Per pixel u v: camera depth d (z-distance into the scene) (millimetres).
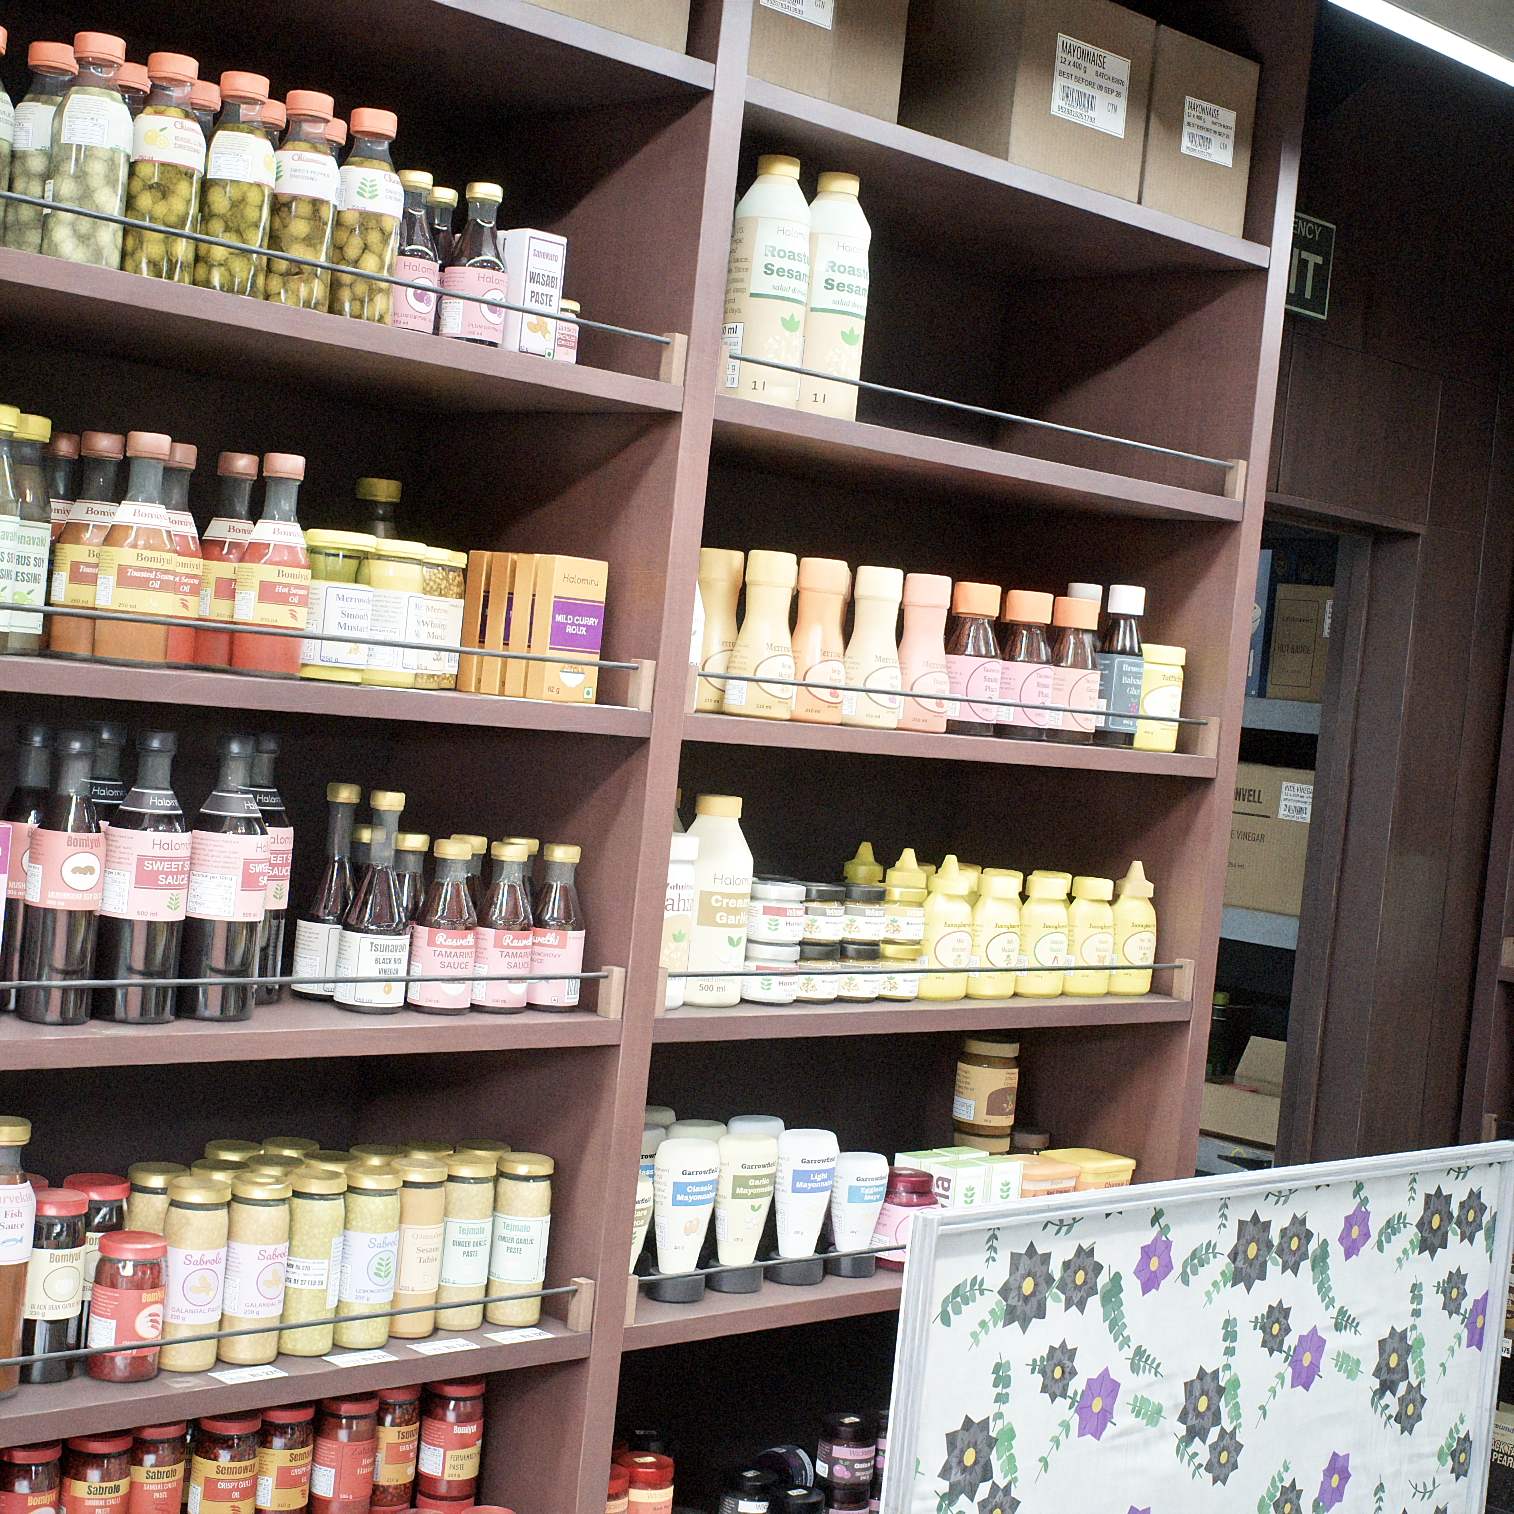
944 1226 2642
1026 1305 2779
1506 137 4255
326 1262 2297
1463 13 2689
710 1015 2559
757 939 2677
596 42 2343
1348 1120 4216
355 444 2684
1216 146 3065
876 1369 3396
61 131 2051
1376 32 3776
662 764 2476
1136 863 3131
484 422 2665
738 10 2459
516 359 2310
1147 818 3189
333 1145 2744
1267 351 3115
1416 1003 4298
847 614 3229
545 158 2618
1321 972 4252
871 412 3227
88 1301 2208
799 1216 2753
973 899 2996
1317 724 4544
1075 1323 2845
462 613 2499
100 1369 2164
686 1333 2570
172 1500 2309
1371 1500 3334
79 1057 2062
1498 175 4248
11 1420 2048
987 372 3375
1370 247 4002
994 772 3364
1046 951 2989
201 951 2197
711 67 2444
